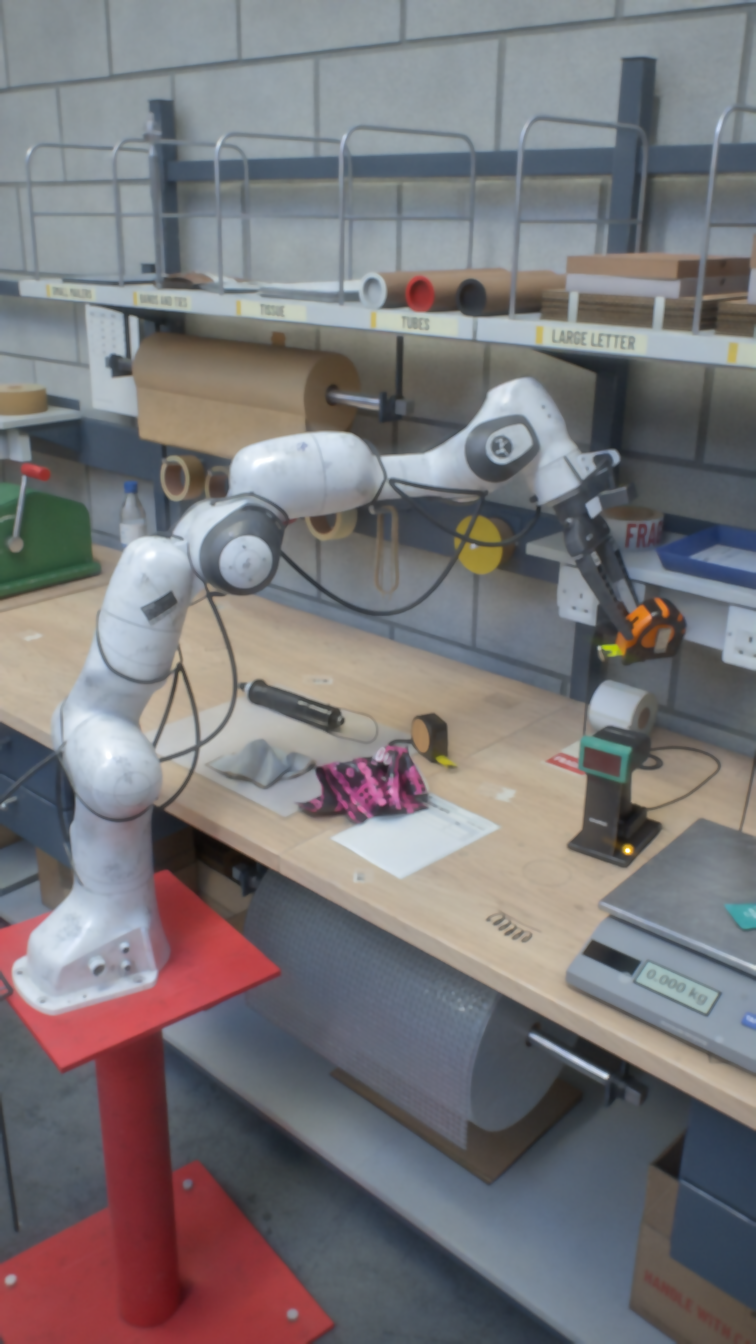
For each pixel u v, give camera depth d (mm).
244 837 1642
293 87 2282
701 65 1726
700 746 1935
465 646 2370
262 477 1466
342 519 2296
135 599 1454
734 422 1841
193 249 2610
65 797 2077
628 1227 1858
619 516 1853
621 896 1371
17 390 2891
